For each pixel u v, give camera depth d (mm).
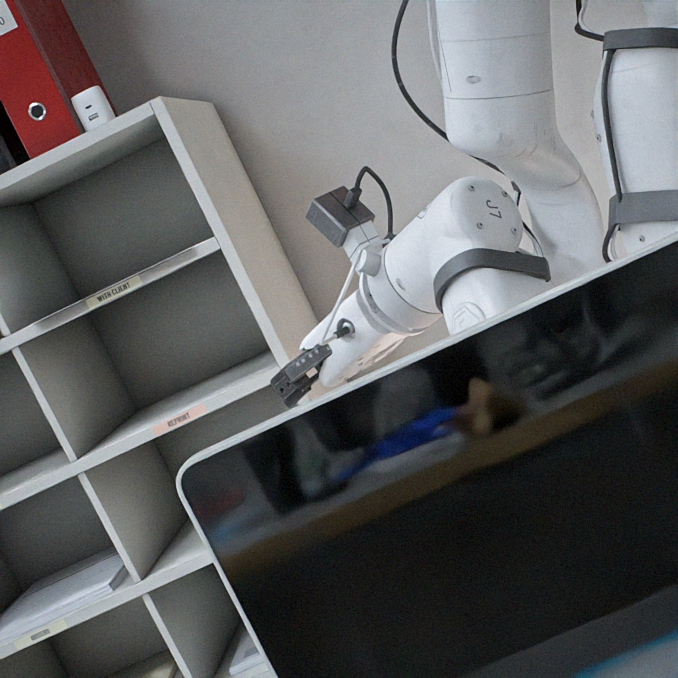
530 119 1067
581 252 1167
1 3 1785
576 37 2080
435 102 2103
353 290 2163
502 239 1131
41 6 1907
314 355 1256
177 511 2156
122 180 2115
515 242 1142
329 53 2091
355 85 2100
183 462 2204
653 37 1010
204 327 2159
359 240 1230
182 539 2044
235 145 2121
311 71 2096
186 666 1910
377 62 2092
